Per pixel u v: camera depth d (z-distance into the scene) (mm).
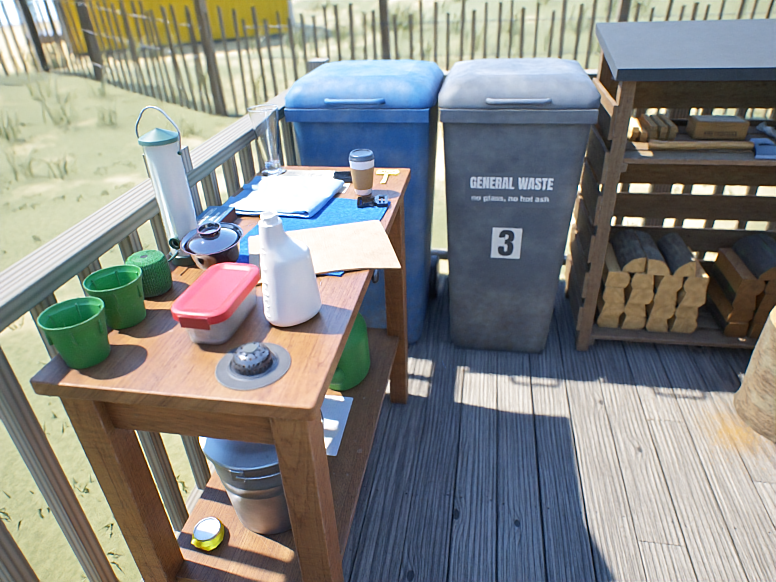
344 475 1335
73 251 942
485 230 1918
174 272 1104
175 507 1355
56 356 877
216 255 1024
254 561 1152
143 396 800
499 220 1889
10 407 853
